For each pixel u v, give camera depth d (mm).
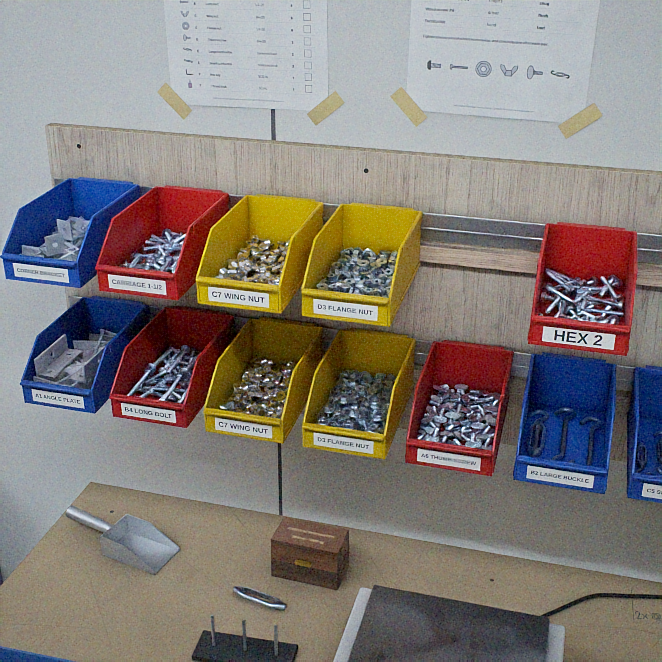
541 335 1050
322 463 1463
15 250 1222
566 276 1177
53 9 1270
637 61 1104
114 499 1554
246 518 1512
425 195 1219
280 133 1257
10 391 1571
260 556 1429
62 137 1324
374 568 1407
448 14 1137
